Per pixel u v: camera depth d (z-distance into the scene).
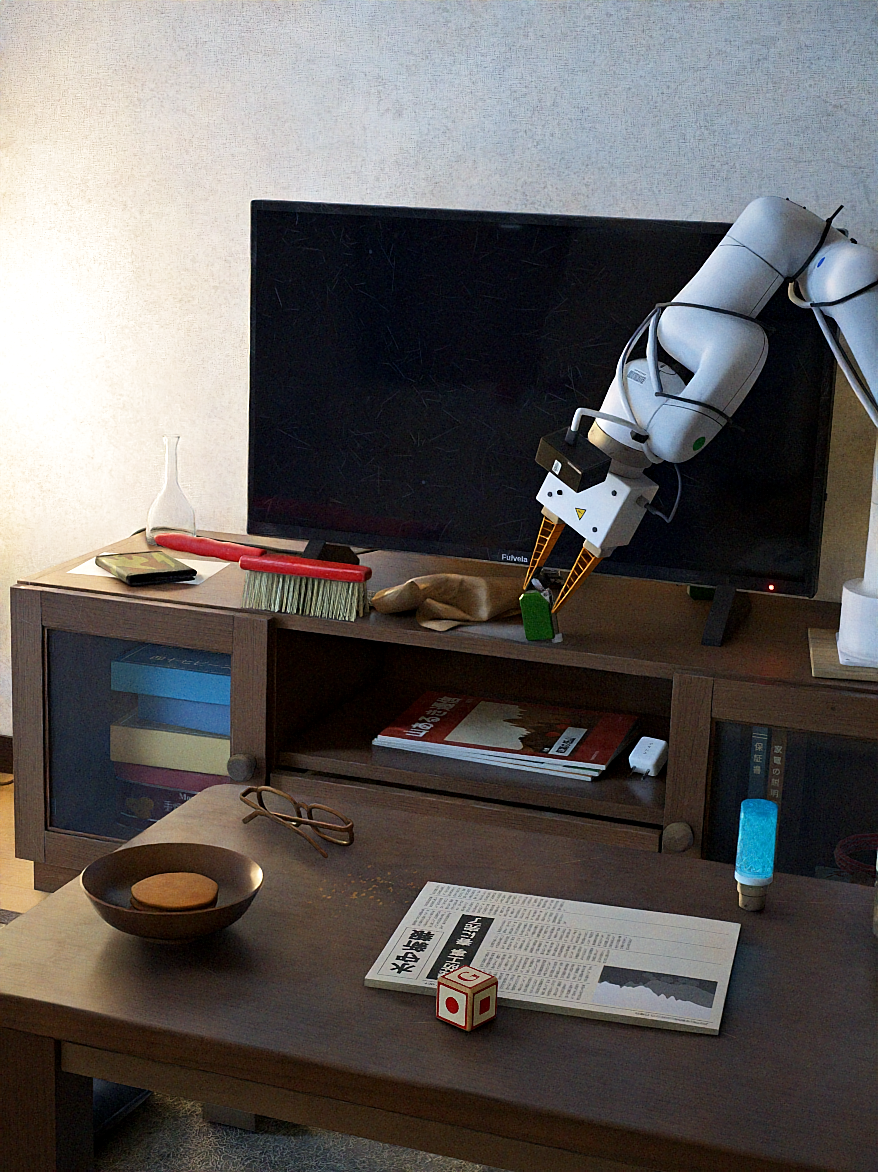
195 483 2.660
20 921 1.537
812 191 2.284
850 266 1.878
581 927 1.548
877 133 2.244
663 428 1.963
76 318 2.668
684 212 2.343
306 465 2.348
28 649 2.326
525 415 2.236
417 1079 1.304
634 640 2.156
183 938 1.478
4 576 2.803
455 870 1.677
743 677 2.037
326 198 2.501
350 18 2.436
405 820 1.794
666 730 2.403
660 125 2.330
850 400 2.322
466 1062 1.330
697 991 1.441
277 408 2.345
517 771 2.227
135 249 2.613
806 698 2.001
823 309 1.946
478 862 1.697
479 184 2.425
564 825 2.133
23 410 2.730
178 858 1.590
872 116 2.242
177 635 2.249
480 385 2.248
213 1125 1.866
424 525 2.311
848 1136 1.250
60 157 2.622
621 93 2.338
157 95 2.552
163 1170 1.783
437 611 2.191
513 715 2.386
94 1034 1.386
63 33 2.580
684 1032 1.387
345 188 2.488
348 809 1.817
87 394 2.688
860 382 1.976
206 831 1.747
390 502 2.320
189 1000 1.409
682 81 2.309
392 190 2.467
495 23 2.373
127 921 1.465
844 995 1.457
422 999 1.425
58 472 2.733
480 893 1.612
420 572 2.451
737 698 2.027
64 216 2.640
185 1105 1.902
